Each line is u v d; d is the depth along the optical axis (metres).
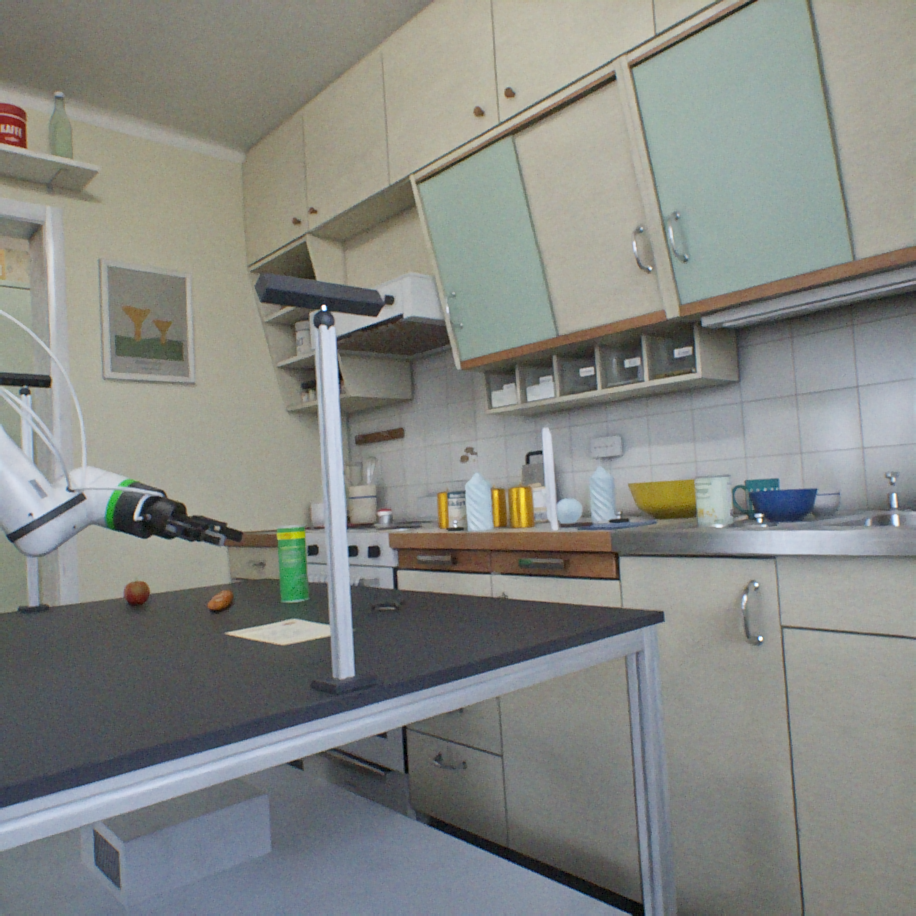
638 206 1.878
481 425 2.816
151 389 2.886
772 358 1.998
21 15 2.252
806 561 1.347
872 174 1.504
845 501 1.869
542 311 2.157
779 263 1.662
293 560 1.804
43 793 0.682
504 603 1.563
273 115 2.926
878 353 1.807
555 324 2.148
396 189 2.470
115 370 2.787
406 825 1.784
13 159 2.475
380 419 3.278
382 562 2.270
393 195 2.517
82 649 1.325
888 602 1.249
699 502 1.646
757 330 2.027
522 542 1.825
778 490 1.748
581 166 1.961
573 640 1.181
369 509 3.173
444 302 2.410
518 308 2.216
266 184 3.044
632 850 1.633
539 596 1.817
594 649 1.232
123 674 1.095
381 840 1.714
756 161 1.640
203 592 2.132
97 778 0.713
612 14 1.798
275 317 3.145
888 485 1.796
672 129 1.752
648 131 1.794
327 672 1.027
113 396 2.791
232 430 3.095
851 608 1.292
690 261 1.805
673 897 1.326
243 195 3.191
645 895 1.332
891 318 1.784
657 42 1.714
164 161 2.983
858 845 1.291
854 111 1.497
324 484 0.952
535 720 1.835
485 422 2.800
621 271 1.960
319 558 2.530
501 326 2.280
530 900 1.423
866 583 1.274
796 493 1.611
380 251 2.758
